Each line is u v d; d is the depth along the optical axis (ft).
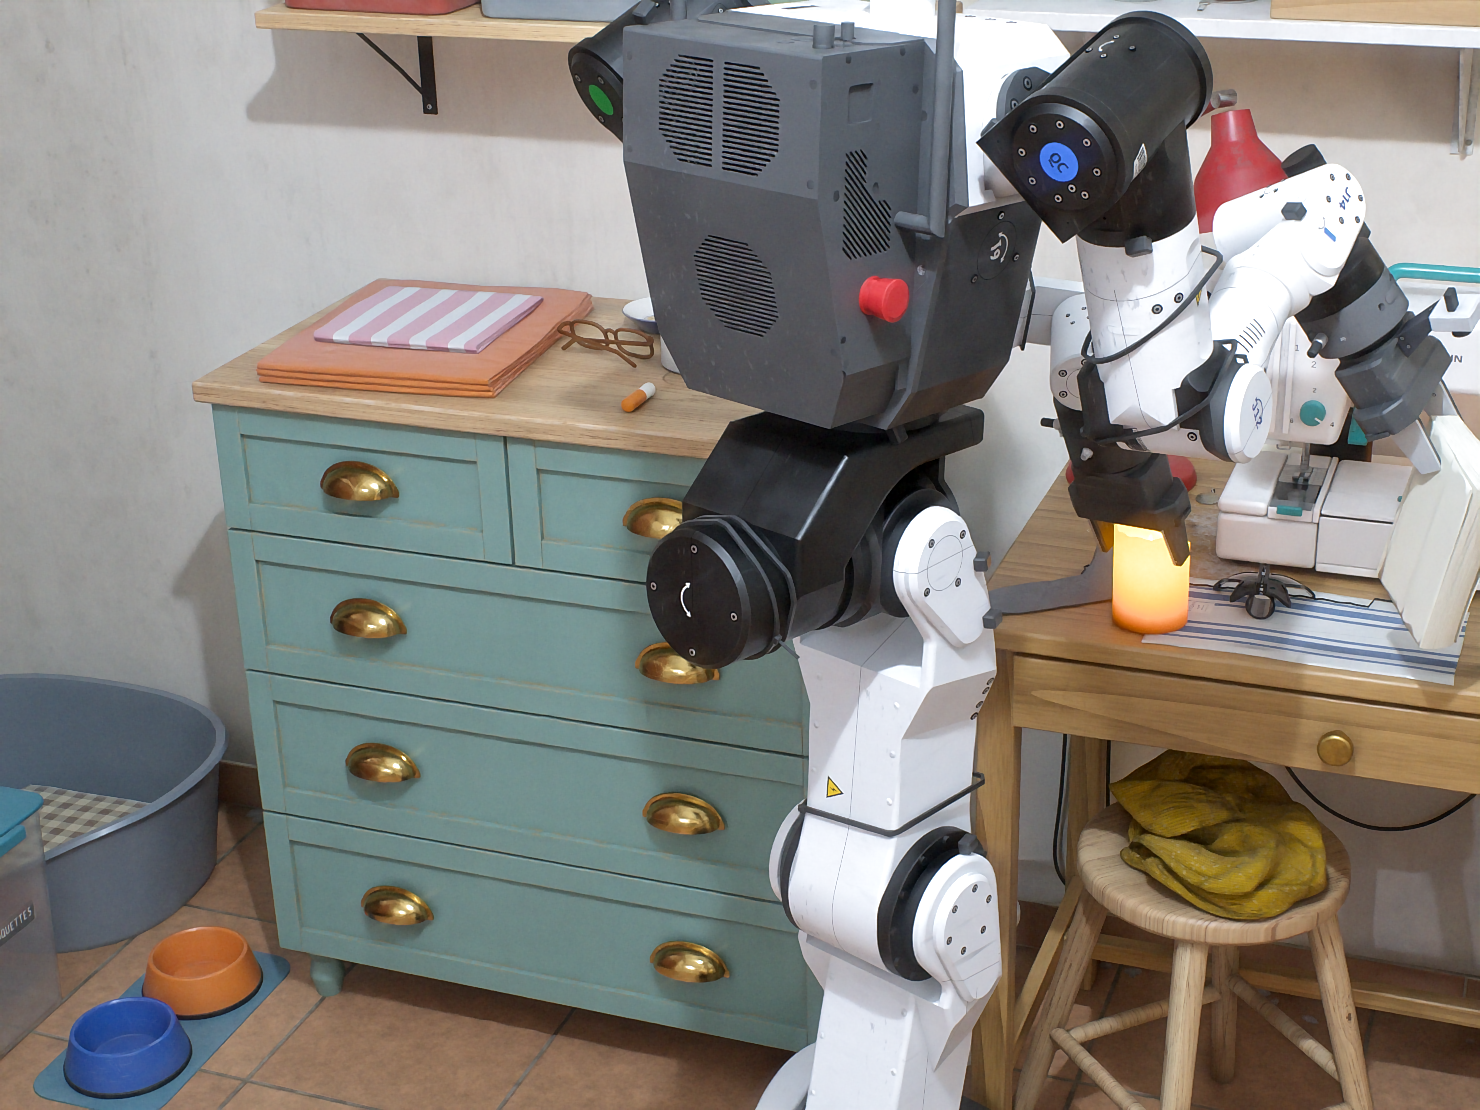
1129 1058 9.306
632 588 8.322
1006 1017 8.098
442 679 8.796
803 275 5.362
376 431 8.457
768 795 8.493
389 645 8.857
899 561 5.950
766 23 5.544
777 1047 8.910
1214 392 5.565
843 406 5.543
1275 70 8.257
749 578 5.629
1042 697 7.476
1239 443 5.684
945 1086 6.960
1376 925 9.450
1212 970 8.794
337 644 8.947
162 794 11.242
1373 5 7.398
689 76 5.379
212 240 10.199
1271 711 7.203
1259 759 7.283
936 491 6.086
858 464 5.754
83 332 10.659
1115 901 7.738
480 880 9.155
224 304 10.310
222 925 10.404
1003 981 8.034
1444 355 6.517
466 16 8.512
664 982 9.019
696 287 5.655
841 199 5.264
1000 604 7.556
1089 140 5.037
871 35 5.377
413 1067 9.368
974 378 5.859
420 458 8.465
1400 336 6.359
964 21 5.655
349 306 9.200
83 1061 9.208
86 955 10.201
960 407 6.134
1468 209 8.204
